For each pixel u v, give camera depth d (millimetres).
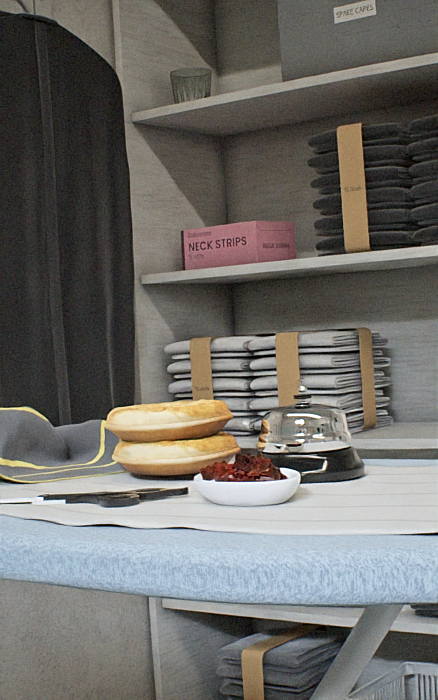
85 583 656
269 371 2300
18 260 2085
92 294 2224
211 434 901
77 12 2366
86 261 2219
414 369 2426
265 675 2321
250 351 2359
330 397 2224
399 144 2158
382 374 2362
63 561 663
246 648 2353
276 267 2232
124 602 2403
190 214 2574
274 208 2611
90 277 2223
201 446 878
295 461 824
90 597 2321
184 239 2465
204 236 2430
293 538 623
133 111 2432
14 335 2069
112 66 2449
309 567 583
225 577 600
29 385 2099
